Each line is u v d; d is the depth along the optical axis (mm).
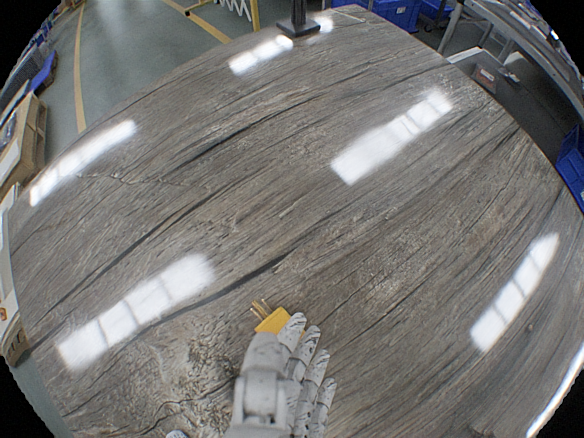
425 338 222
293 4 347
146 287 241
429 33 1713
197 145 301
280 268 249
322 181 281
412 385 206
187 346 221
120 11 2166
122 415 188
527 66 996
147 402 197
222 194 276
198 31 1686
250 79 342
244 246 256
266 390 62
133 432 182
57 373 195
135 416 190
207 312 233
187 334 225
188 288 241
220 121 313
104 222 266
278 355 81
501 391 192
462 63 806
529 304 226
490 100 343
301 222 265
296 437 116
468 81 357
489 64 830
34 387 727
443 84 348
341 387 209
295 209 270
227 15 1773
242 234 261
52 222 267
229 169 287
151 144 304
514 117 709
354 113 317
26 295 227
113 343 218
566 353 191
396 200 273
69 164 300
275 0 1872
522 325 218
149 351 217
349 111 318
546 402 167
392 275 245
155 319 229
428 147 300
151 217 268
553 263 242
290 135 303
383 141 301
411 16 1315
